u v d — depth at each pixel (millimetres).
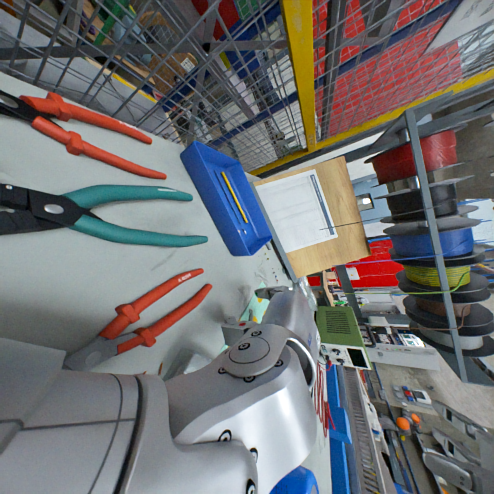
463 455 259
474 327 483
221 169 377
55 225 113
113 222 153
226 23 405
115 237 136
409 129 320
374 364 3935
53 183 126
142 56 1130
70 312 113
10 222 94
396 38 442
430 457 211
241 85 555
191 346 183
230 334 176
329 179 499
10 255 99
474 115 436
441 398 3074
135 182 185
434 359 3391
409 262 496
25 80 381
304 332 141
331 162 486
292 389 79
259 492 61
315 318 747
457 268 439
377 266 3582
